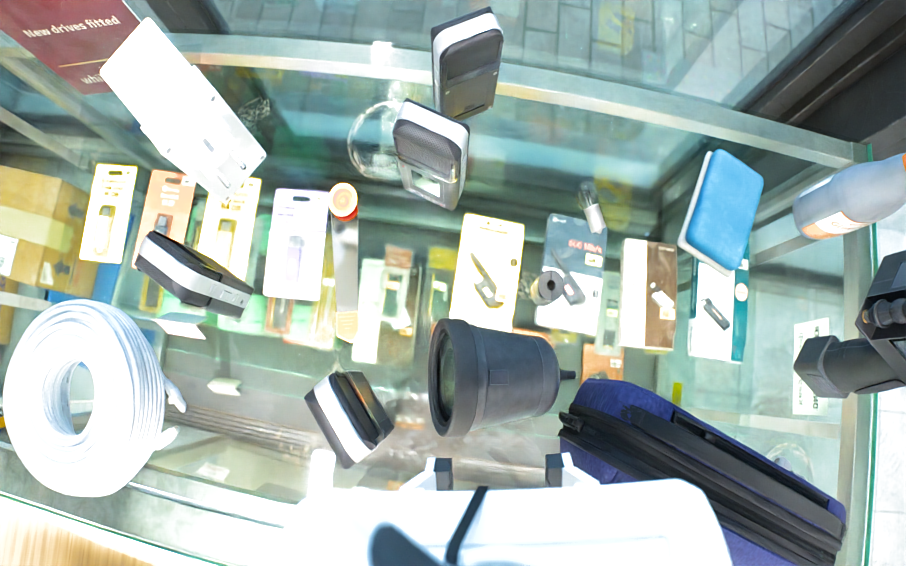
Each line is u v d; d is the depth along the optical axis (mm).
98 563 508
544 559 170
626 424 327
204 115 376
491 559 166
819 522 297
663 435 313
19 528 512
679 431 311
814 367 427
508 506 216
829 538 308
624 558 179
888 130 555
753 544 306
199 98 365
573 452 377
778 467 319
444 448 453
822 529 310
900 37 515
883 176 369
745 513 311
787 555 306
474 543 195
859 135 601
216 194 460
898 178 358
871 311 307
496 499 221
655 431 317
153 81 359
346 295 472
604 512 204
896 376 337
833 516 297
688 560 169
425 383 461
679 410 325
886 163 369
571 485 251
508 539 195
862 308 321
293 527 203
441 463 273
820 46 615
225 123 389
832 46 590
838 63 616
